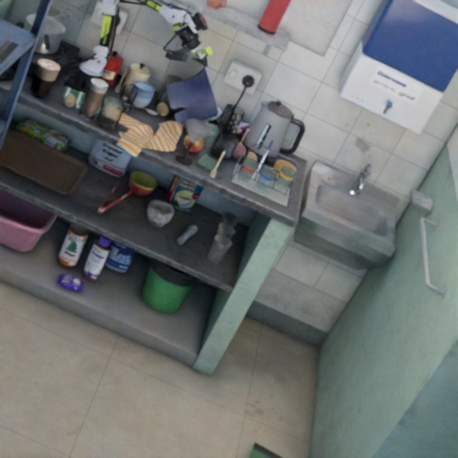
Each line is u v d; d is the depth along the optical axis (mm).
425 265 3119
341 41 3649
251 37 3693
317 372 4207
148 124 3577
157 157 3392
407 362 3066
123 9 3707
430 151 3819
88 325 3820
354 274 4151
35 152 3868
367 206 3870
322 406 3860
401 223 3930
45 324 3711
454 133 3730
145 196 3957
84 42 3798
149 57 3792
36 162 3807
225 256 3832
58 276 3857
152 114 3653
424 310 3134
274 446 3684
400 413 2909
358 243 3667
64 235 4144
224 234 3790
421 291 3258
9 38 2872
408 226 3801
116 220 3711
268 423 3786
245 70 3725
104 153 3941
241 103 3835
